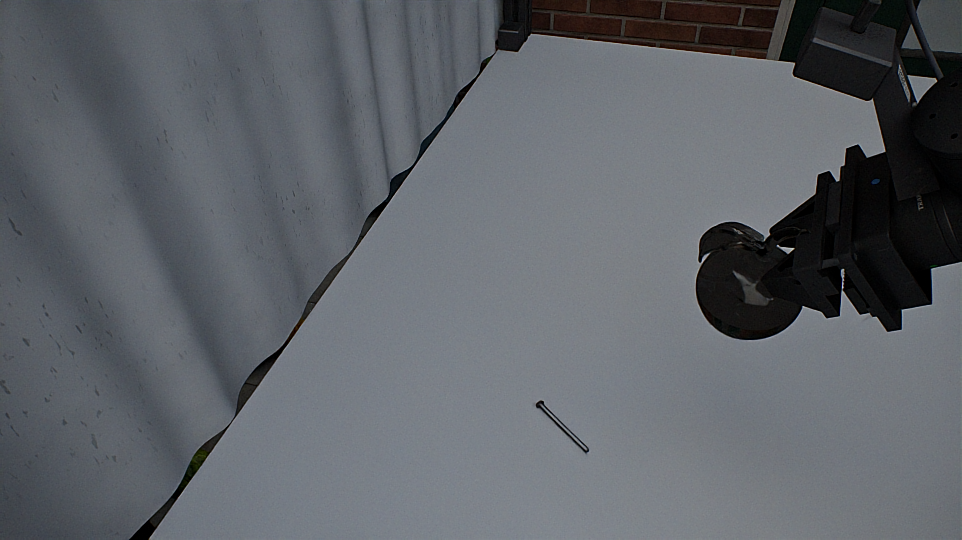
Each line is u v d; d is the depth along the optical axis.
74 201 0.421
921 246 0.383
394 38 0.789
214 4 0.499
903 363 0.638
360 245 0.791
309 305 1.869
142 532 0.790
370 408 0.621
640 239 0.782
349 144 0.743
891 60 0.336
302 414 0.618
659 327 0.681
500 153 0.924
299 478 0.570
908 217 0.384
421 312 0.708
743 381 0.629
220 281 0.581
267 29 0.568
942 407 0.601
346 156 0.735
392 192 2.007
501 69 1.106
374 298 0.726
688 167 0.884
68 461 0.462
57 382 0.435
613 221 0.808
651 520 0.533
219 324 0.591
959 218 0.365
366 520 0.541
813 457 0.569
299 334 0.691
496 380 0.639
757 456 0.571
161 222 0.493
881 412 0.599
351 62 0.713
